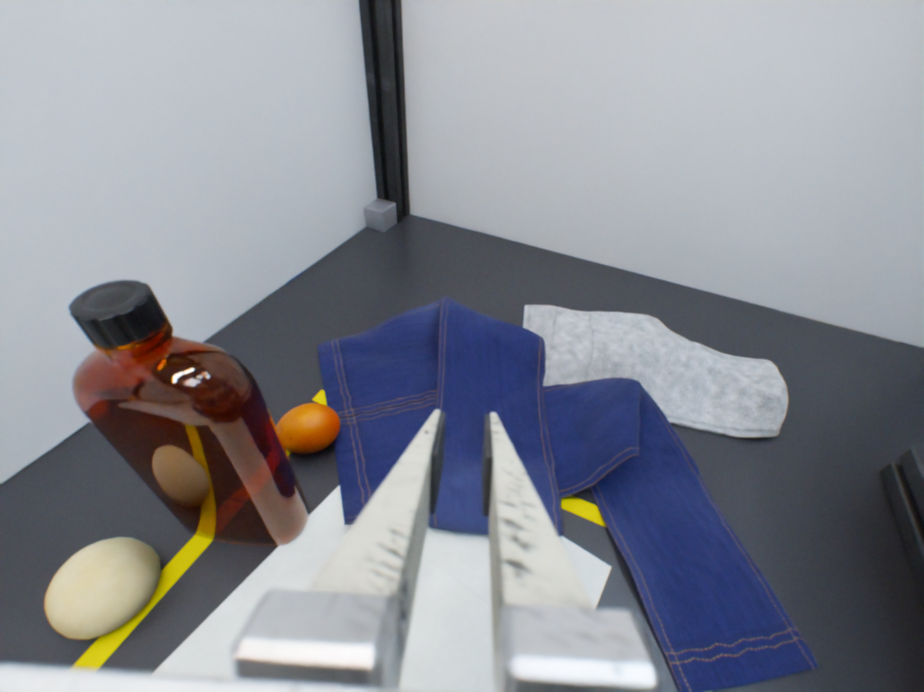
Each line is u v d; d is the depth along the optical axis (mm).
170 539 321
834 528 354
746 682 271
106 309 185
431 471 128
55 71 297
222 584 300
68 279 343
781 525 353
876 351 527
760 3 415
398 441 391
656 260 610
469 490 334
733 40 439
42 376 348
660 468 384
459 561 319
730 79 458
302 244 576
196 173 411
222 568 308
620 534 336
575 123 546
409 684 264
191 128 394
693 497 365
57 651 267
